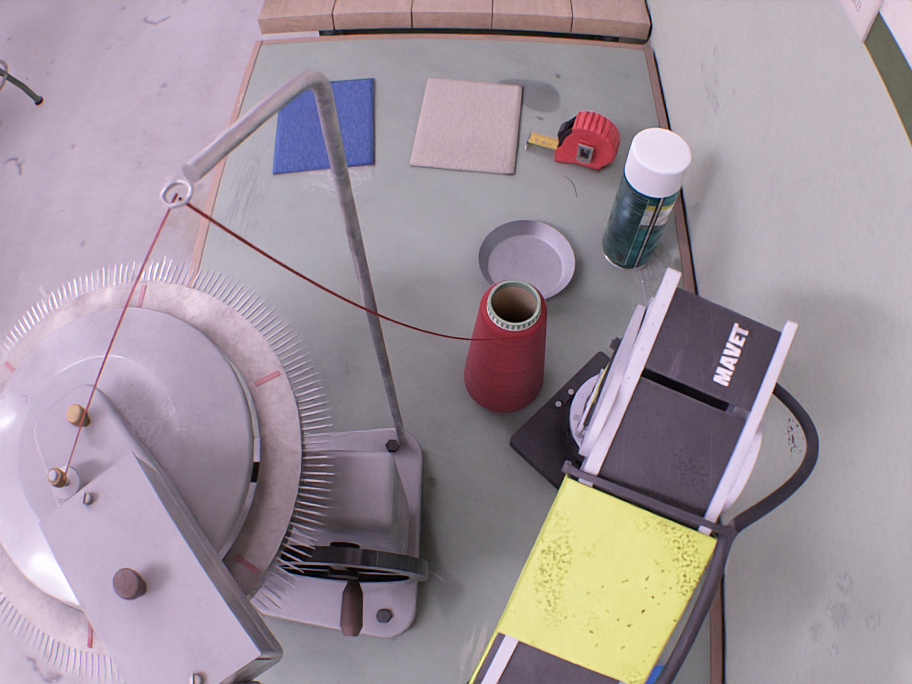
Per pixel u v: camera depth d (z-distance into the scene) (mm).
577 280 825
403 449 720
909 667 334
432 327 799
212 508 455
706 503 287
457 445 745
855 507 441
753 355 284
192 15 2101
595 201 872
